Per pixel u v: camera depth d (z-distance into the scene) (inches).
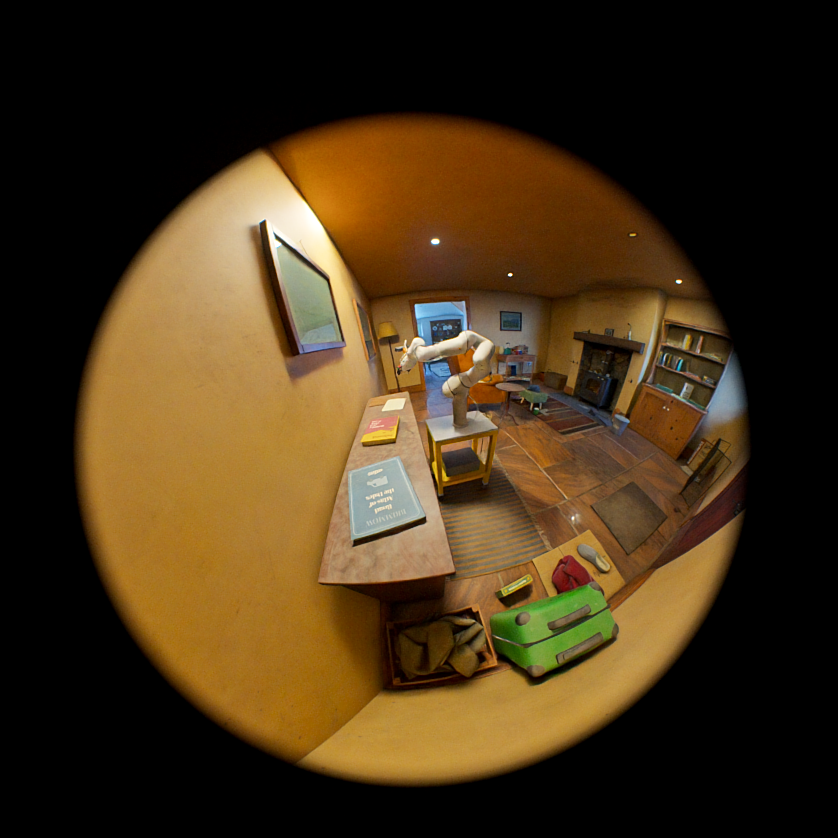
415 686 13.84
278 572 9.61
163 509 3.30
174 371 4.11
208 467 6.44
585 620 9.94
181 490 4.49
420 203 19.02
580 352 88.27
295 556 12.16
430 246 41.08
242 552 7.30
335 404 29.07
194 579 3.64
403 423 36.47
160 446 3.59
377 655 17.60
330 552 15.32
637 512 29.82
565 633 9.90
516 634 12.93
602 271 32.01
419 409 119.42
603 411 83.39
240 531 7.72
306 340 18.97
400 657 16.90
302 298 17.11
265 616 6.61
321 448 21.97
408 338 125.52
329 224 21.11
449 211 21.94
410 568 13.43
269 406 12.76
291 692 4.13
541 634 10.99
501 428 85.01
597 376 77.85
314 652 8.46
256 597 6.78
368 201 16.57
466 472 51.82
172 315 3.07
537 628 11.74
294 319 15.79
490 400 94.34
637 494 34.15
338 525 18.10
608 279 36.02
